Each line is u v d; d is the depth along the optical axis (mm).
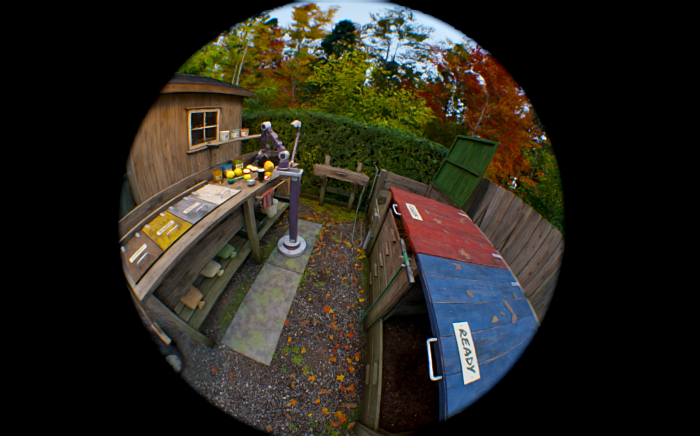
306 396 635
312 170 2908
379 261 1424
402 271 879
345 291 1539
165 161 944
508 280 613
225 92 1300
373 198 2598
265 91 3335
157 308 310
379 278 1358
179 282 552
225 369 604
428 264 652
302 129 2471
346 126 2354
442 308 453
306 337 1060
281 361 833
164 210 669
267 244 1846
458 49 8146
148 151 653
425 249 747
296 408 532
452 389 193
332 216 2694
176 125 901
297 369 810
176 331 618
